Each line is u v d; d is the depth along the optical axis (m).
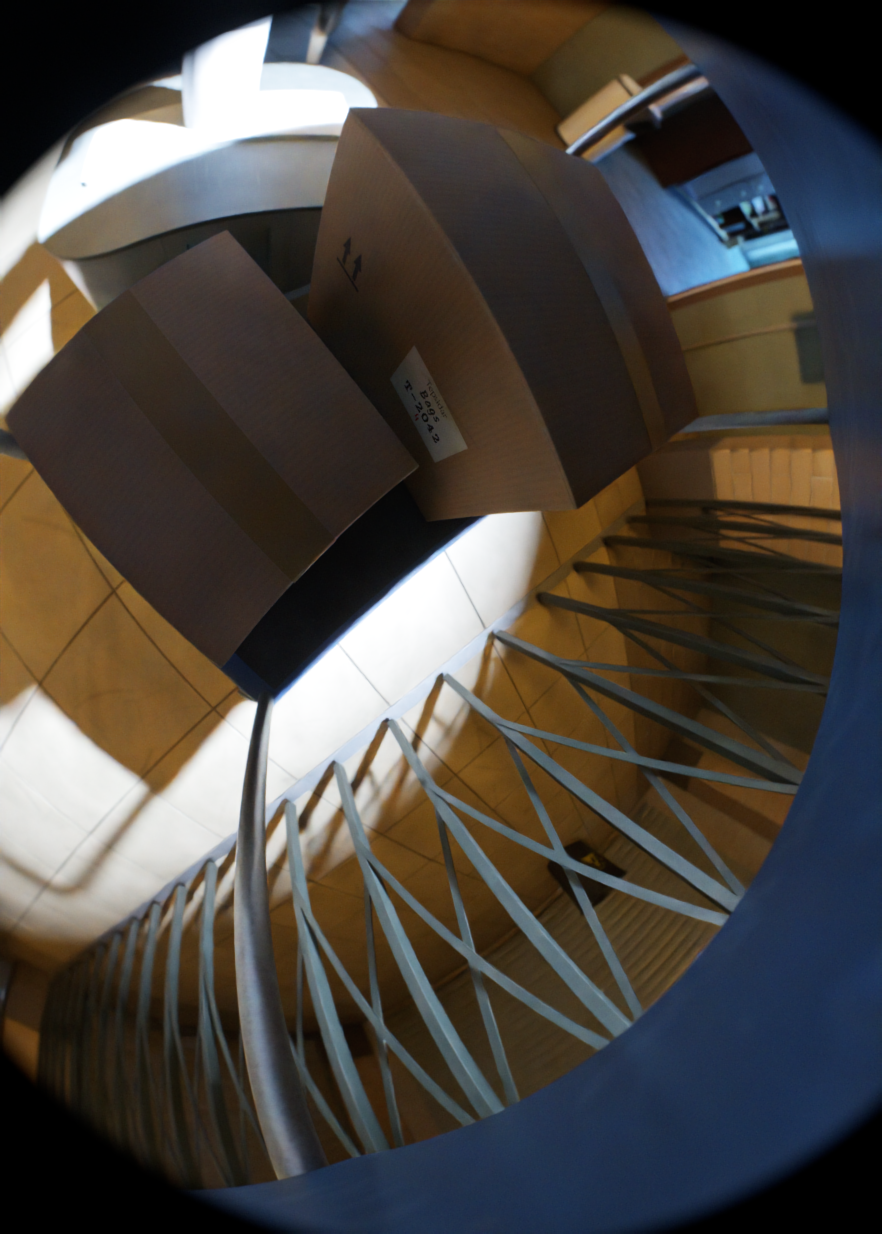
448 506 0.364
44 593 0.223
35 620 0.216
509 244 0.118
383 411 0.315
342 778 0.563
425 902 0.986
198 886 0.474
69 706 0.276
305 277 0.233
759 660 0.348
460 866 1.019
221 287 0.102
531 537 0.773
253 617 0.198
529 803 1.122
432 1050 0.961
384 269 0.144
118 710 0.346
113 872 0.324
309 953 0.265
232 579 0.183
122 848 0.347
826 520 0.486
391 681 0.669
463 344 0.166
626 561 1.037
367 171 0.069
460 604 0.713
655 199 0.645
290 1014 0.773
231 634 0.191
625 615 0.584
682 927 1.181
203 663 0.442
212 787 0.483
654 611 0.546
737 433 1.042
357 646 0.607
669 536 1.021
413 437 0.310
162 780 0.413
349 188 0.084
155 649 0.382
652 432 0.240
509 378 0.165
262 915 0.116
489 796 0.968
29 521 0.177
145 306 0.075
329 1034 0.160
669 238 0.784
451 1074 0.781
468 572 0.702
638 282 0.185
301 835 0.628
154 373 0.103
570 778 0.379
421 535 0.457
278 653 0.385
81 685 0.292
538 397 0.166
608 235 0.149
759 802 1.334
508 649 0.828
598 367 0.186
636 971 1.086
